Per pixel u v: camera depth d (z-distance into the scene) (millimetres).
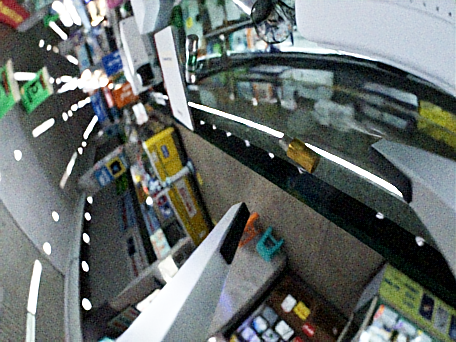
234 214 81
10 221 1331
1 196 1165
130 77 375
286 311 2077
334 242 1454
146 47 279
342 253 1415
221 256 62
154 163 3956
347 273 1454
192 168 4393
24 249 1540
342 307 1760
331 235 1454
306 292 2205
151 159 3849
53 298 1845
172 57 215
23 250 1498
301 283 2353
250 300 2123
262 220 2528
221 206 3976
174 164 4357
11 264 1009
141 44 272
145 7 168
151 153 3821
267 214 2313
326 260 1668
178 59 210
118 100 539
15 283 941
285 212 1933
